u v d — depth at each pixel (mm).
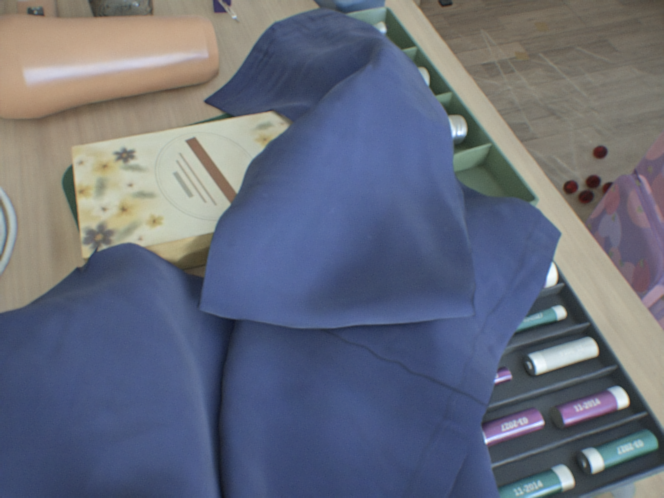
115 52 484
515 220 436
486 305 400
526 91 1737
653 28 1962
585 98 1733
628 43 1905
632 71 1820
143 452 297
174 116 529
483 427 361
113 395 313
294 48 538
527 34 1903
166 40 499
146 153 442
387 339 386
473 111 554
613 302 439
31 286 420
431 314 369
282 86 529
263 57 550
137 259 373
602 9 2011
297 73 518
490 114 553
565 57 1843
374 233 422
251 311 386
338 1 602
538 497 341
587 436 370
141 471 292
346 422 357
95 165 432
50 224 453
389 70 455
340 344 387
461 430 342
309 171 410
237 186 428
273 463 349
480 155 496
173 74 513
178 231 403
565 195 1507
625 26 1960
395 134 450
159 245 397
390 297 380
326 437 358
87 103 515
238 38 599
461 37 1874
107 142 447
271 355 380
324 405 361
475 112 554
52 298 358
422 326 379
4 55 450
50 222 454
